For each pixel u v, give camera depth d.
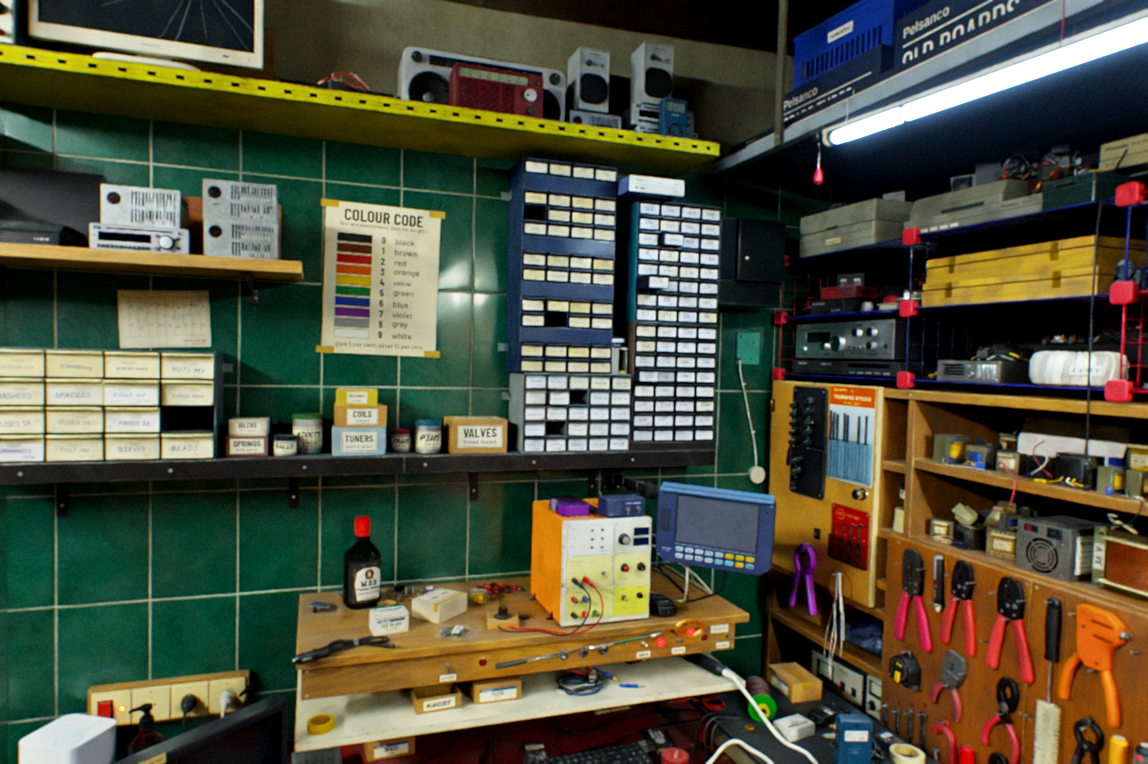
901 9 1.844
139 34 1.582
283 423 1.932
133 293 1.802
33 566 1.762
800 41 2.138
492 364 2.108
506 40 2.082
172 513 1.855
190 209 1.828
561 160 2.070
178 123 1.819
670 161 2.051
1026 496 1.835
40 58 1.473
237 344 1.886
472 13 2.047
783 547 2.310
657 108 2.048
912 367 1.933
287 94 1.626
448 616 1.799
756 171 2.264
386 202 1.991
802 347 2.293
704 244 2.136
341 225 1.953
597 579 1.782
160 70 1.543
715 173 2.300
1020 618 1.533
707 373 2.158
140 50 1.582
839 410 2.068
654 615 1.866
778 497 2.338
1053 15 1.247
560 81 1.985
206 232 1.627
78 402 1.639
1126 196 1.350
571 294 2.011
